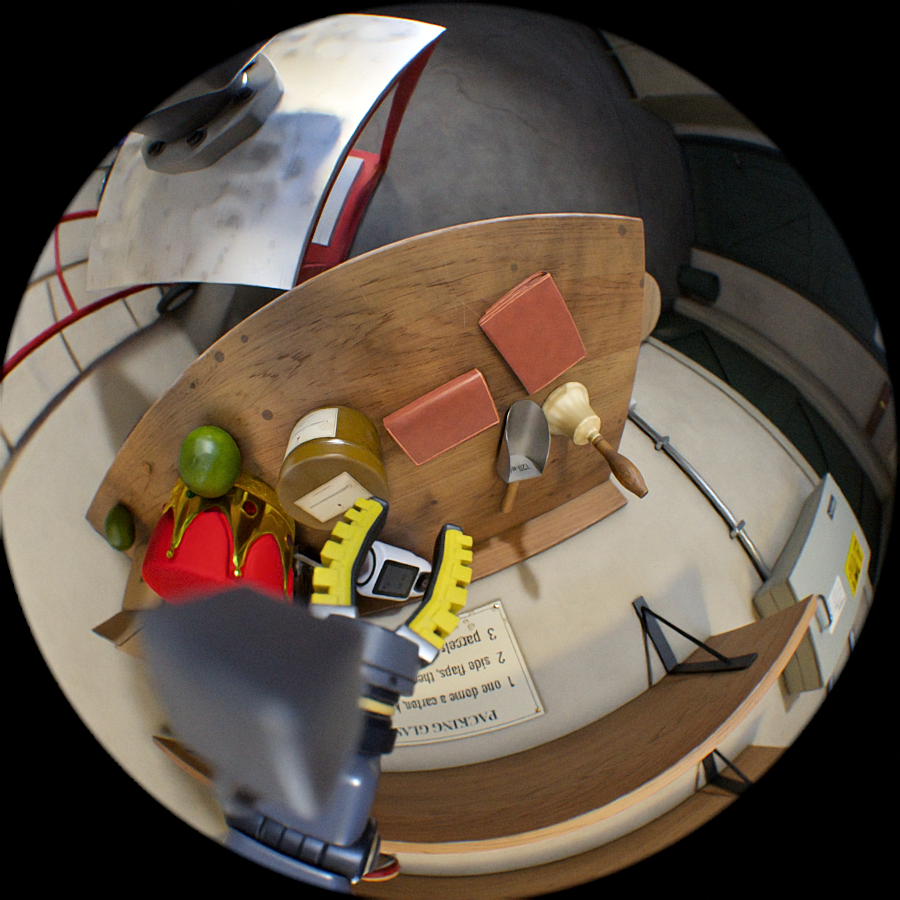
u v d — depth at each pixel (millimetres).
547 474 421
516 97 318
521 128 453
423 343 227
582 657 318
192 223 108
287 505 206
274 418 227
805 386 392
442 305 207
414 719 301
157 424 171
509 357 243
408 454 286
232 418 209
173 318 569
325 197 171
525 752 214
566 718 248
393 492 344
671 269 1005
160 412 166
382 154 396
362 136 412
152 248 94
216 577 152
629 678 257
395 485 336
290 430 241
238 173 96
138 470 185
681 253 920
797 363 455
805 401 409
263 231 158
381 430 276
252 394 203
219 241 141
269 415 223
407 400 261
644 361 784
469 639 395
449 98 327
